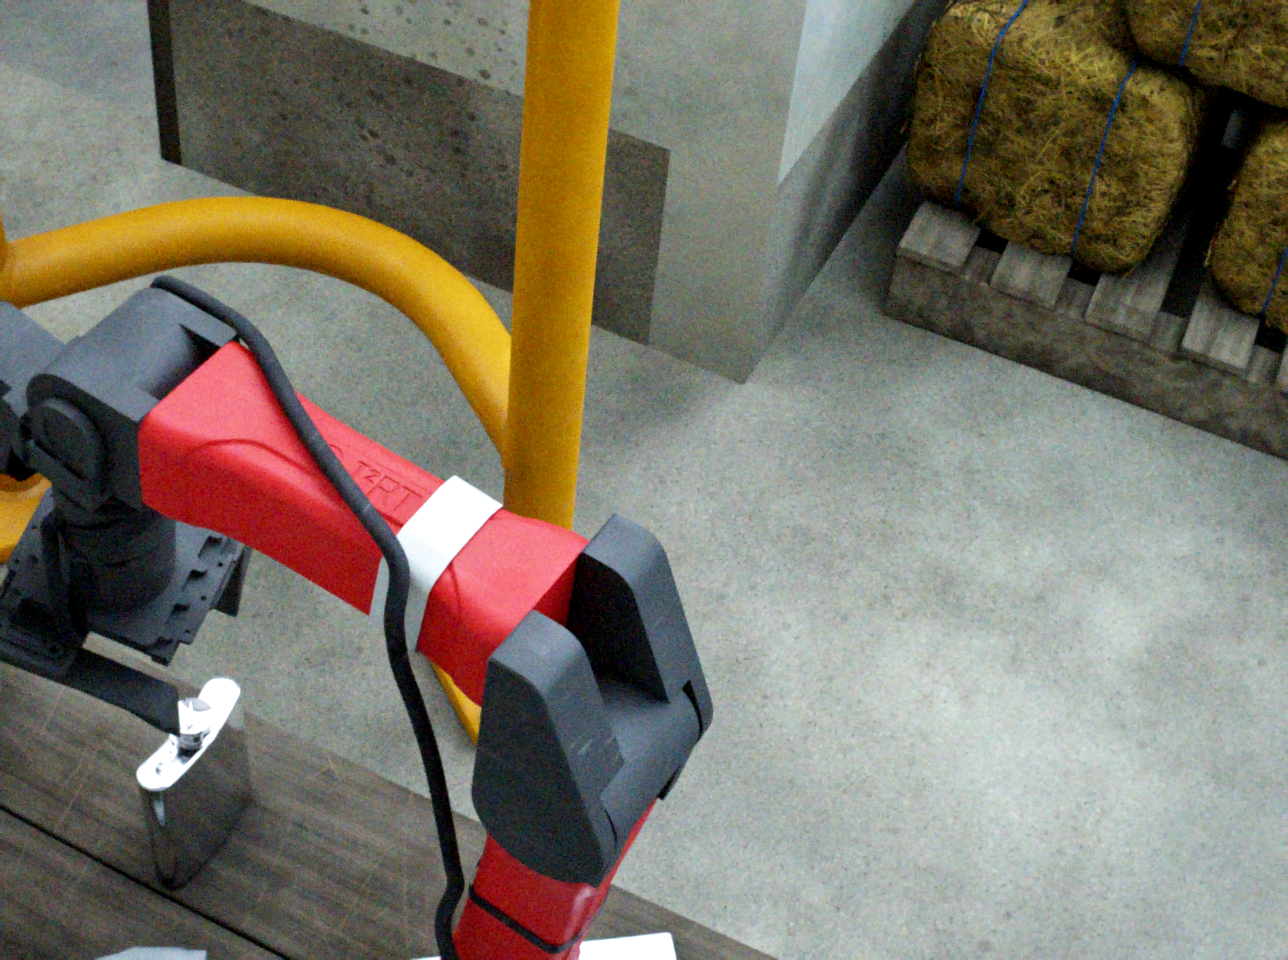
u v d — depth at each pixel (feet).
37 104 10.198
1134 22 8.427
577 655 2.445
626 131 8.489
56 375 2.623
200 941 3.838
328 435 2.616
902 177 10.342
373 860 4.005
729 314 8.915
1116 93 8.595
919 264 9.276
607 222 8.883
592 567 2.539
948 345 9.466
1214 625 8.384
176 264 7.709
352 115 9.155
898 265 9.332
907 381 9.267
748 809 7.554
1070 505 8.804
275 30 9.017
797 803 7.591
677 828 7.468
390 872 3.989
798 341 9.393
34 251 7.442
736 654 8.069
